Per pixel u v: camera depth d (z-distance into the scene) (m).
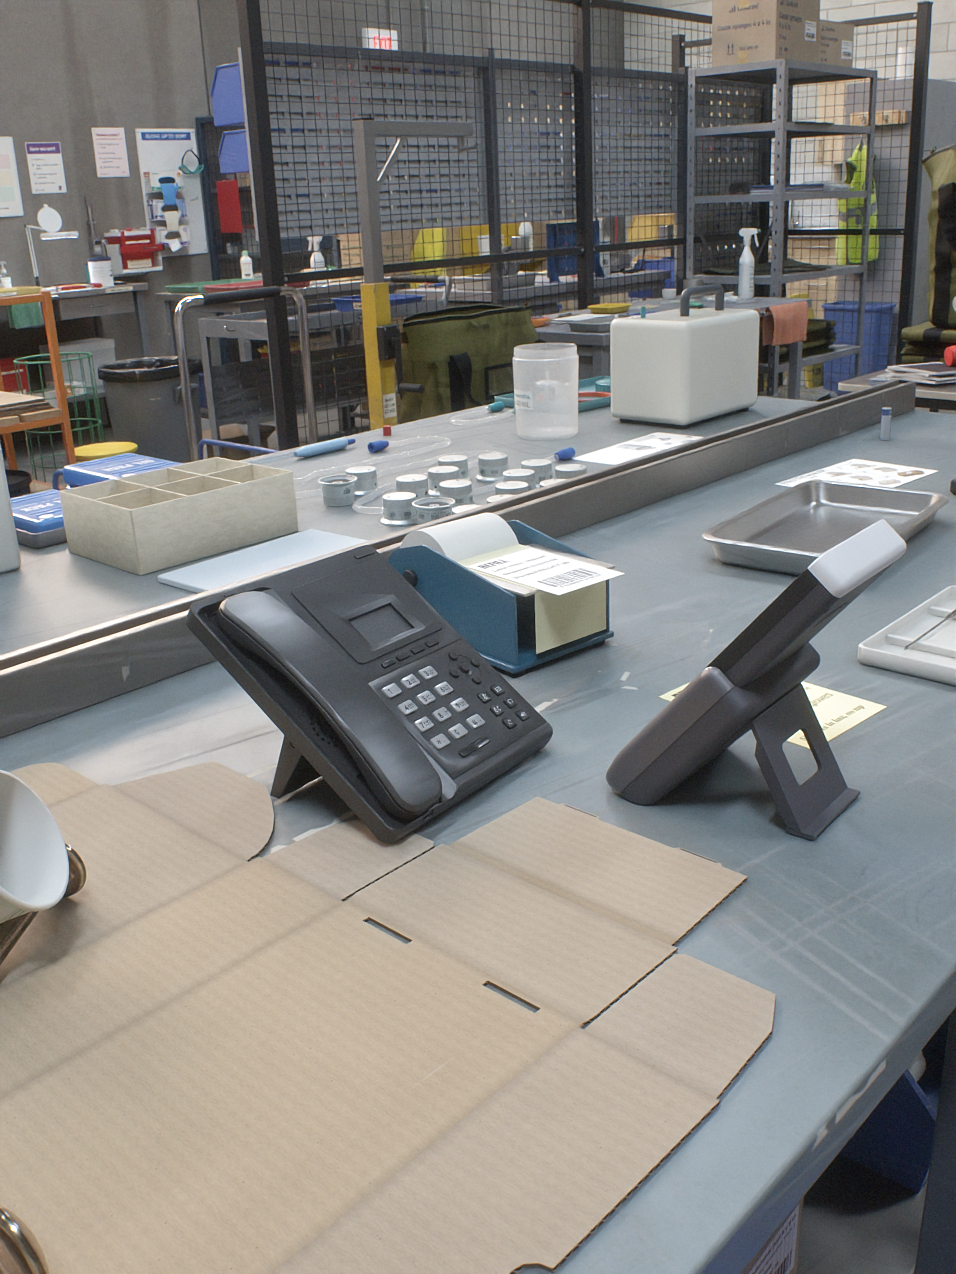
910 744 0.823
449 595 1.013
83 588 1.260
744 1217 0.449
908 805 0.743
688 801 0.762
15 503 1.524
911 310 5.523
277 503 1.409
